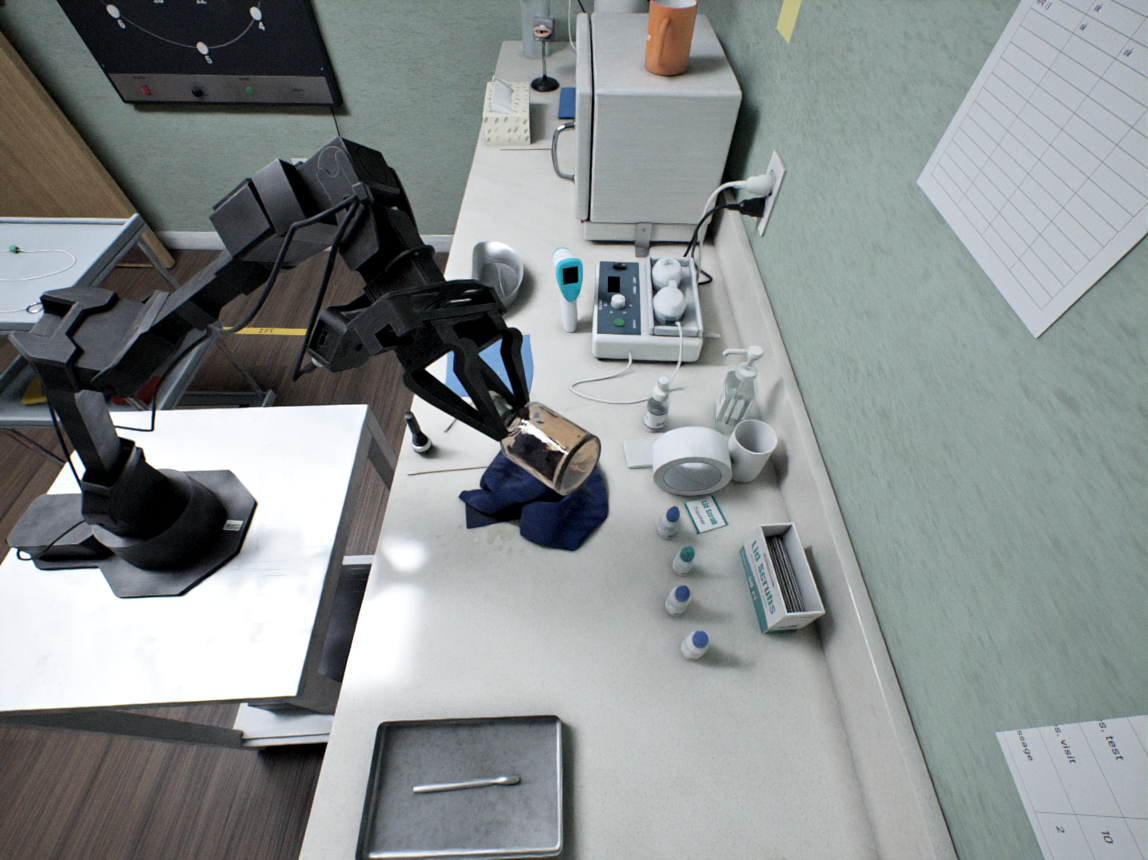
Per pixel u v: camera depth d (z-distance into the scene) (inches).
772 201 32.07
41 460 70.62
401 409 76.77
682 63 33.89
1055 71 13.37
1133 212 11.48
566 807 20.23
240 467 32.22
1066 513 13.03
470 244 42.51
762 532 23.77
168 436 33.56
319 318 14.72
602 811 20.17
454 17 69.77
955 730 16.72
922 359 18.45
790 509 27.52
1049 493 13.50
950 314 17.10
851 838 19.78
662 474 26.87
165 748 50.87
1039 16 13.85
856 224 22.85
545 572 25.91
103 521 24.16
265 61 72.44
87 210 86.11
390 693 22.55
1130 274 11.59
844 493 23.65
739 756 21.32
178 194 90.92
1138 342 11.41
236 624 26.56
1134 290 11.50
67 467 32.06
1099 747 12.15
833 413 24.71
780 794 20.57
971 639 16.08
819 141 26.37
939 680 17.46
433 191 90.35
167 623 26.55
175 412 34.74
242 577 28.04
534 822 19.82
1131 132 11.53
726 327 36.90
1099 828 12.08
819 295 26.22
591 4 68.57
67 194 83.81
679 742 21.59
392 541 26.80
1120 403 11.77
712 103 33.47
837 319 24.42
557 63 66.32
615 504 28.26
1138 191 11.38
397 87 76.82
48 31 71.17
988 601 15.44
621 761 21.17
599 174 37.40
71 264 45.62
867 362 21.90
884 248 20.77
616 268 36.77
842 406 23.89
